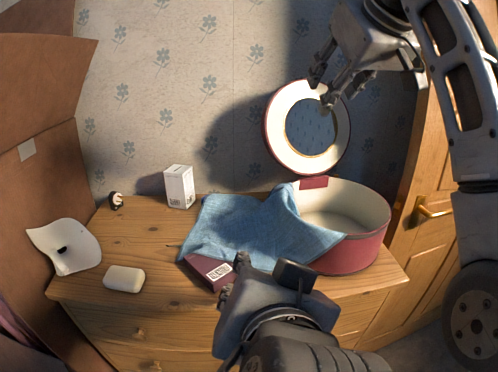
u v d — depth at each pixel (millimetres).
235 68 640
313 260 429
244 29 591
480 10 319
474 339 96
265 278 201
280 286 189
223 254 486
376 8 182
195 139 721
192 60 617
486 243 109
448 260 746
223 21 575
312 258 431
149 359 512
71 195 571
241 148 748
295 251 456
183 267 486
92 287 405
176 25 565
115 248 522
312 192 643
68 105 511
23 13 399
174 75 630
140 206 699
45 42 290
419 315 974
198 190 797
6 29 401
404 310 854
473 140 119
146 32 562
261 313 167
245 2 554
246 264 260
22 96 303
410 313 911
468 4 105
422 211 525
